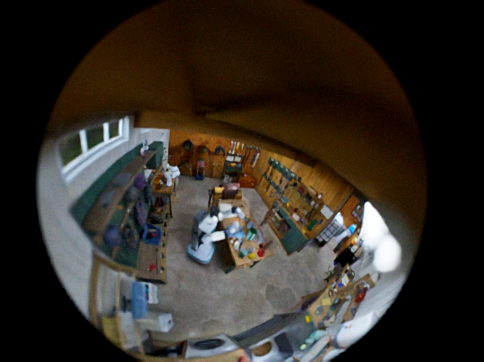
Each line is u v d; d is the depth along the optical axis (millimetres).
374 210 173
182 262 1734
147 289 787
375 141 80
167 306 908
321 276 1882
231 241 1647
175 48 86
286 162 3467
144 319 380
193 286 1404
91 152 392
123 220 888
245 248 1549
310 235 2152
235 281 1699
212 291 1423
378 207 144
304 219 2663
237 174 5169
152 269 1080
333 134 172
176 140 3497
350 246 2049
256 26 52
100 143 4172
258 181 4752
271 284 1731
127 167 947
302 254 2565
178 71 172
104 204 467
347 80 72
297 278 1877
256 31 64
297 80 184
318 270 2070
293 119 282
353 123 119
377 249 61
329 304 661
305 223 2507
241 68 223
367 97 62
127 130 855
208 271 1753
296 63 119
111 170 672
